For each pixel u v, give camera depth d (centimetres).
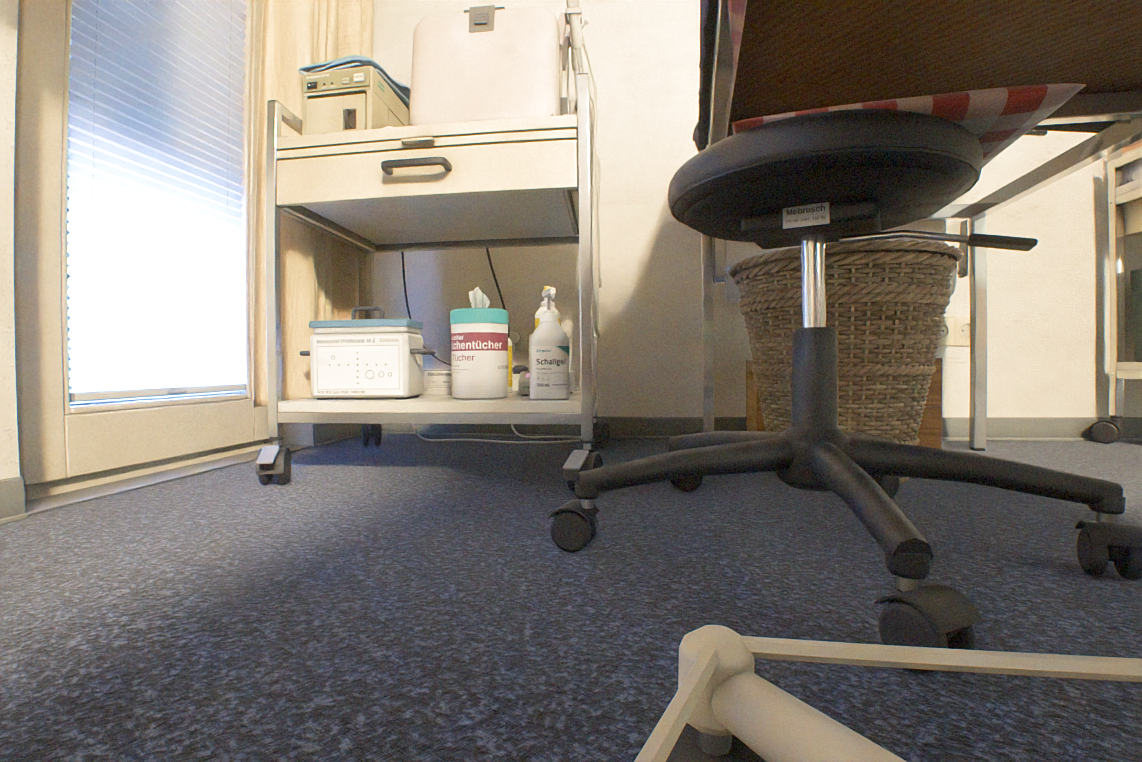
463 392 100.8
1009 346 138.8
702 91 71.8
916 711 31.7
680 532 69.4
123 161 99.8
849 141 48.2
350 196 97.1
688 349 155.6
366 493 92.3
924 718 31.0
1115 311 127.1
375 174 96.5
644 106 156.3
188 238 116.4
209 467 112.8
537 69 106.0
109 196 97.9
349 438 162.0
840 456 54.6
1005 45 60.0
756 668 37.4
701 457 63.0
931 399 115.3
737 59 59.0
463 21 108.7
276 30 113.3
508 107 106.0
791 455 63.3
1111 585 47.9
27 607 46.1
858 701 33.1
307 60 113.5
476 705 33.8
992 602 45.9
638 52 156.2
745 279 99.9
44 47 83.7
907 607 36.0
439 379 119.0
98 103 94.7
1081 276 134.8
